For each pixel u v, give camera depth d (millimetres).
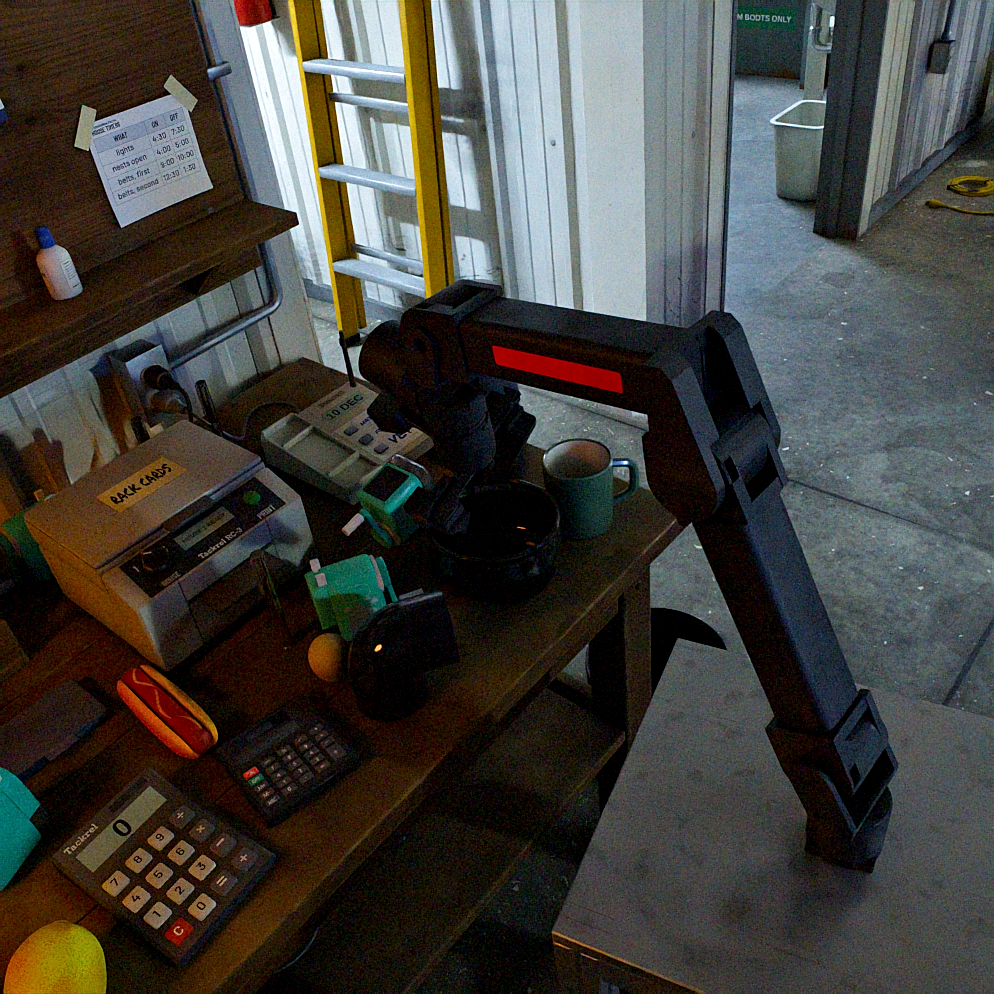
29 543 1148
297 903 812
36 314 1159
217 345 1487
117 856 847
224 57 1313
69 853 843
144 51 1212
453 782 1031
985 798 817
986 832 793
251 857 832
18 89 1115
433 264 2724
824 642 707
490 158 2582
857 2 2934
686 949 746
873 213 3418
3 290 1178
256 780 895
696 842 815
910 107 3399
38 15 1105
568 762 1320
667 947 748
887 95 3205
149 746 962
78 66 1157
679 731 906
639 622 1248
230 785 914
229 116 1334
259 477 1090
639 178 2216
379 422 938
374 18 2601
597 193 2317
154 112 1247
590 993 806
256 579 985
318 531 1202
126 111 1219
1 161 1127
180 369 1450
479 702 959
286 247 1499
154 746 962
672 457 642
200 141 1313
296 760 908
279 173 3251
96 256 1254
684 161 2357
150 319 1345
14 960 728
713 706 924
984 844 785
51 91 1143
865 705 730
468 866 1214
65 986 708
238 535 1036
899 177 3552
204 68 1282
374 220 3064
